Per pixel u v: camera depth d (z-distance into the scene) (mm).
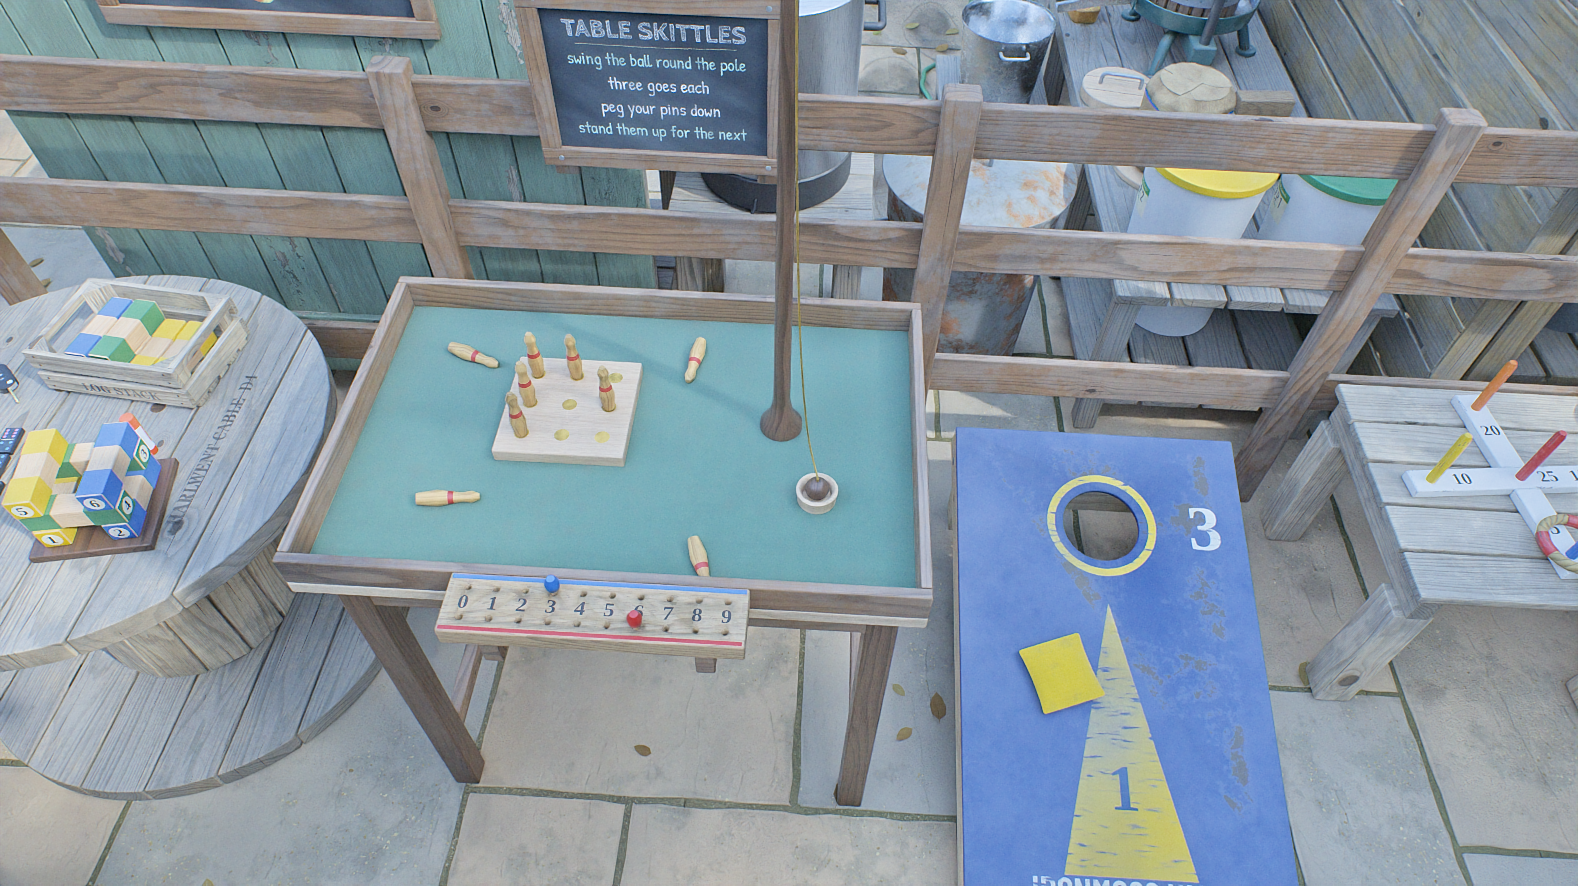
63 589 1454
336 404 1739
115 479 1448
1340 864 1782
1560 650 2064
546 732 1904
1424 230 2111
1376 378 1992
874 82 3371
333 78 1587
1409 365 2137
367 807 1808
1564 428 1886
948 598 2110
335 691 1896
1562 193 1724
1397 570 1748
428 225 1782
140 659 1845
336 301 2179
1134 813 1720
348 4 1636
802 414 1438
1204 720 1791
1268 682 2005
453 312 1556
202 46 1718
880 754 1890
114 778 1784
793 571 1271
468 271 1892
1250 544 2215
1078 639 1835
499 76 1733
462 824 1794
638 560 1276
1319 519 2260
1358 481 1887
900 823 1810
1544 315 2060
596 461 1364
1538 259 1738
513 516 1315
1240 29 2667
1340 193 1906
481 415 1424
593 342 1521
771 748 1893
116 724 1847
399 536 1291
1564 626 2101
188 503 1556
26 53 1746
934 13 3675
